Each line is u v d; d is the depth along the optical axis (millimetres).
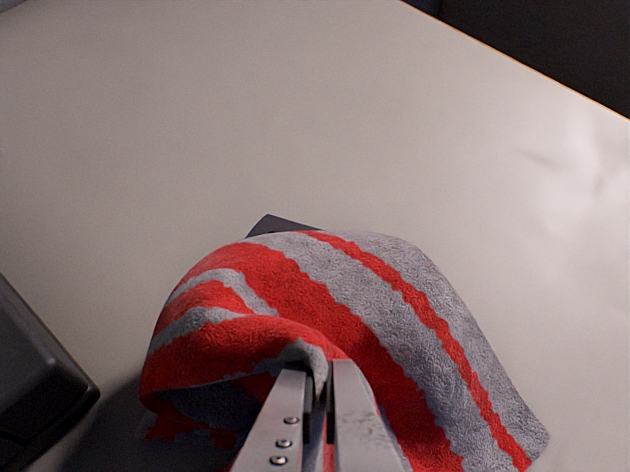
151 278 254
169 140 302
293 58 339
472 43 346
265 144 300
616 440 213
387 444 103
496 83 325
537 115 311
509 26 805
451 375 196
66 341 237
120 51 343
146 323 242
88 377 217
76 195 281
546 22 760
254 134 304
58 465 210
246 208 276
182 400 189
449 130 305
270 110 314
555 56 784
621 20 686
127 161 293
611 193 280
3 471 196
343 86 325
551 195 279
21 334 186
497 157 294
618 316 242
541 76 329
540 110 313
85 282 253
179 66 335
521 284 251
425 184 284
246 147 299
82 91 324
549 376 227
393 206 276
